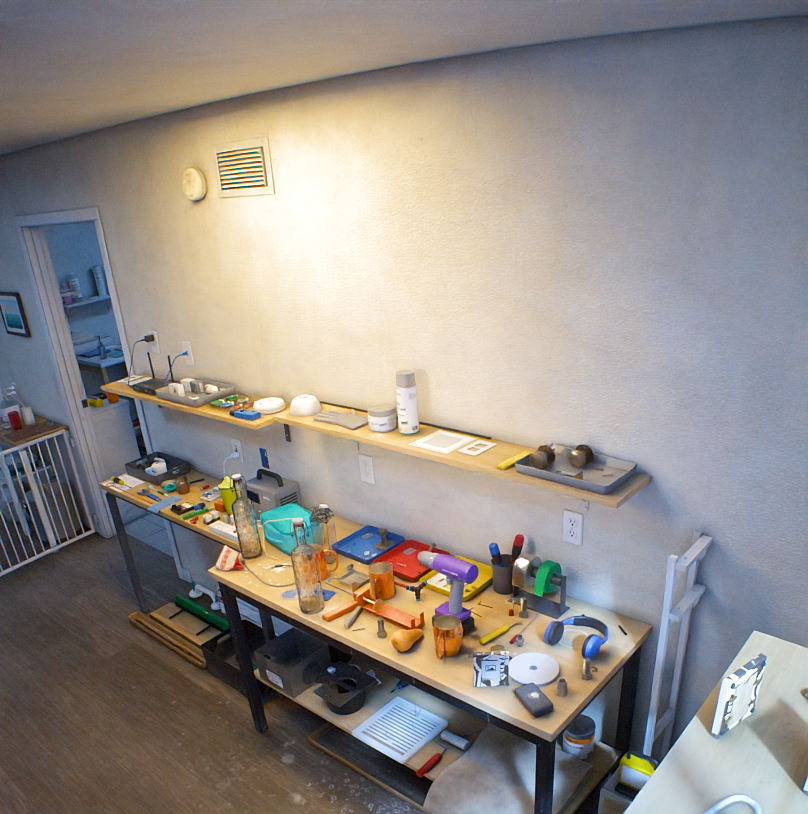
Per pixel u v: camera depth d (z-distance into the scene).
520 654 2.155
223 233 2.735
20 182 3.602
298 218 2.452
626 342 1.908
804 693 1.169
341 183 2.266
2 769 2.937
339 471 2.913
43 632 3.853
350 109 2.113
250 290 2.780
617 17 1.359
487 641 2.223
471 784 2.378
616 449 2.075
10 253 4.028
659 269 1.760
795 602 1.916
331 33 1.397
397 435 2.412
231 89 2.142
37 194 3.536
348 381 2.654
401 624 2.307
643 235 1.745
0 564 4.323
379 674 2.949
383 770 2.873
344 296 2.480
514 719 1.939
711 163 1.566
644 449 2.017
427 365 2.384
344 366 2.633
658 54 1.523
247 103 2.360
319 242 2.441
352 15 1.243
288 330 2.741
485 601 2.431
